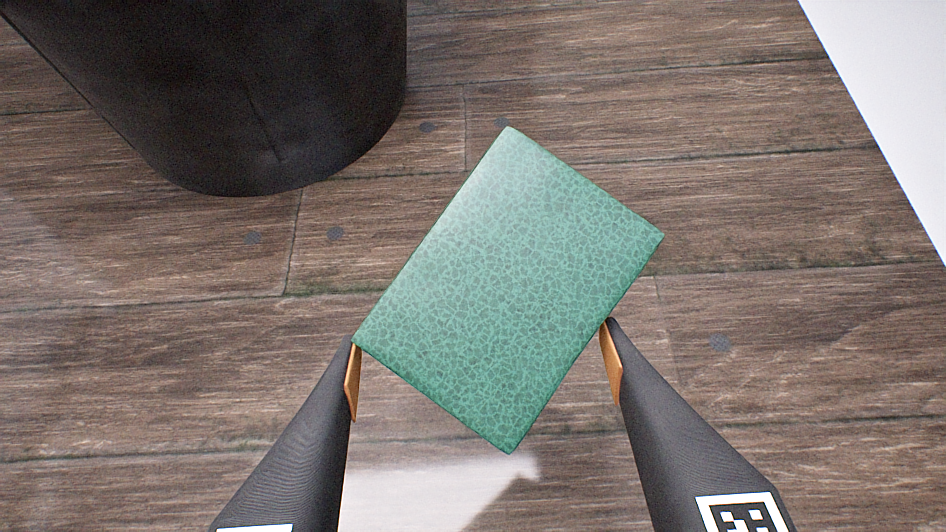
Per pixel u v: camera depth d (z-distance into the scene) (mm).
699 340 360
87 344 385
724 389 342
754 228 402
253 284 403
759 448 323
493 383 187
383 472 328
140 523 322
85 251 427
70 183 466
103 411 359
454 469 327
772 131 450
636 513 309
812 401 335
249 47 336
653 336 363
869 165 426
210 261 416
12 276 419
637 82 489
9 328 395
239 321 387
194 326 387
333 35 363
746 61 495
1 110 520
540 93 489
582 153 450
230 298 398
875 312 363
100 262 421
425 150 462
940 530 296
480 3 563
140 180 463
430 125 476
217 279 407
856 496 307
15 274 420
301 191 446
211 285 404
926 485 308
